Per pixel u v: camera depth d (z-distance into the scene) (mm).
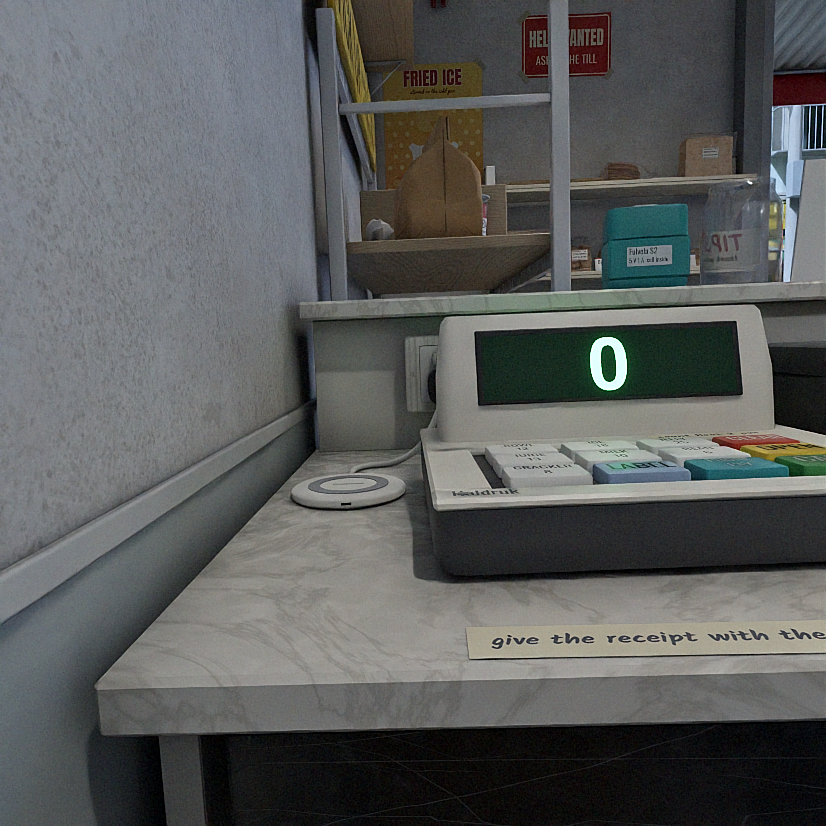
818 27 3395
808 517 326
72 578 255
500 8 2137
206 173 448
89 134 287
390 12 1615
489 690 244
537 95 905
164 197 371
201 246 432
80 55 282
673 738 256
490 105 912
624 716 244
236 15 541
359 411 747
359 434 750
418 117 2183
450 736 259
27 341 236
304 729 248
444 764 260
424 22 2148
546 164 2193
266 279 614
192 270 413
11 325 227
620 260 744
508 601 308
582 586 322
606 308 710
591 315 510
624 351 503
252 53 592
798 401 539
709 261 805
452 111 2178
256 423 557
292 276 742
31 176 243
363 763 261
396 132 2191
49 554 235
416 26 2150
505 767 260
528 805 261
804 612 283
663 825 261
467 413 503
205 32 457
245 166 552
